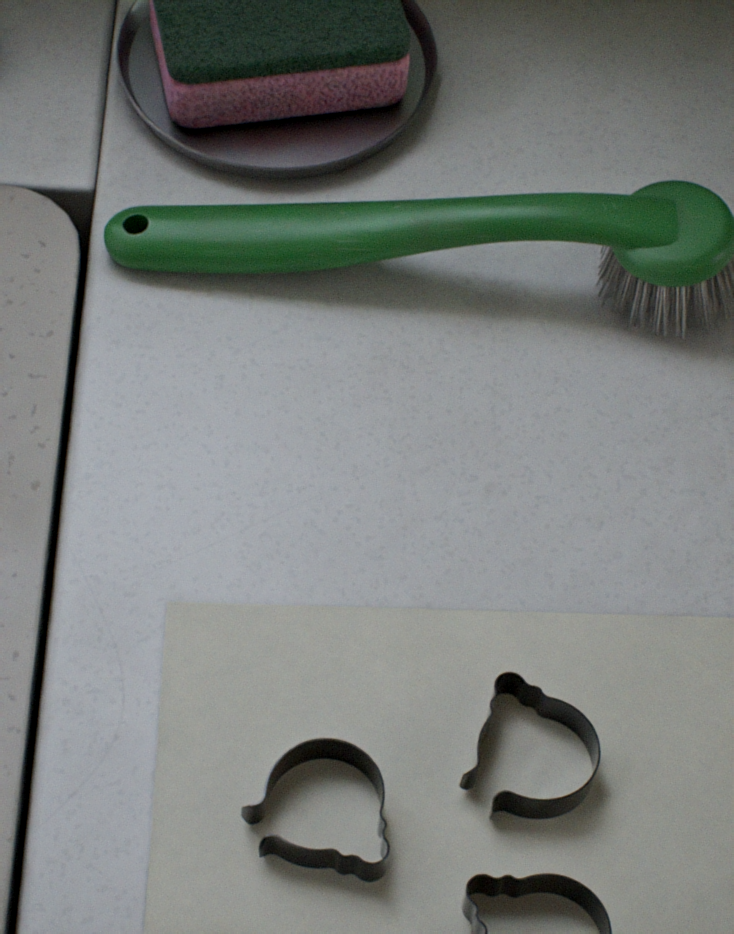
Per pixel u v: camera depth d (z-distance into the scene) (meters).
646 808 0.552
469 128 0.696
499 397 0.631
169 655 0.572
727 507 0.611
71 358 0.640
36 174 0.674
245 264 0.641
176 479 0.607
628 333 0.648
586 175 0.686
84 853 0.537
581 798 0.548
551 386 0.634
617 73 0.715
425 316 0.647
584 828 0.548
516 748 0.561
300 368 0.633
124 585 0.585
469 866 0.540
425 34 0.711
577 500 0.610
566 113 0.702
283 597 0.585
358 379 0.632
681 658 0.579
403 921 0.530
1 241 0.651
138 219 0.650
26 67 0.702
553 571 0.595
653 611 0.589
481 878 0.526
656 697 0.572
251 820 0.541
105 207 0.667
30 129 0.685
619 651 0.580
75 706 0.562
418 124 0.696
